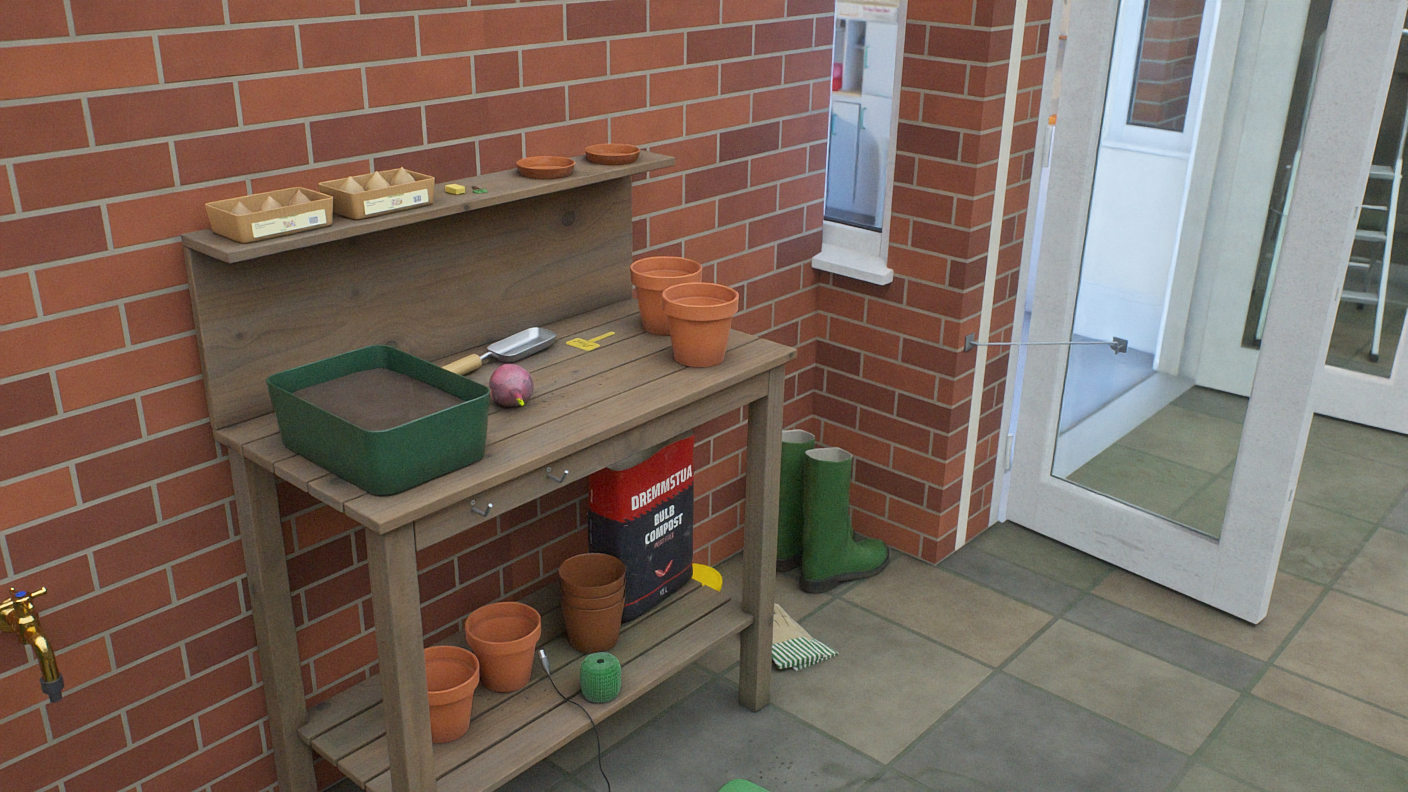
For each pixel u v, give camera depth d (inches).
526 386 79.52
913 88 111.46
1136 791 94.81
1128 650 112.29
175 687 80.89
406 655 70.80
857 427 127.28
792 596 119.72
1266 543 112.90
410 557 68.97
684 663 93.77
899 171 114.98
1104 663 110.34
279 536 79.82
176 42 69.41
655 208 103.39
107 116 67.67
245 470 76.59
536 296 93.66
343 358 77.03
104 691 77.08
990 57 105.96
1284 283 105.51
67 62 65.36
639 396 82.59
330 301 79.93
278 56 74.26
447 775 81.23
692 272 95.10
